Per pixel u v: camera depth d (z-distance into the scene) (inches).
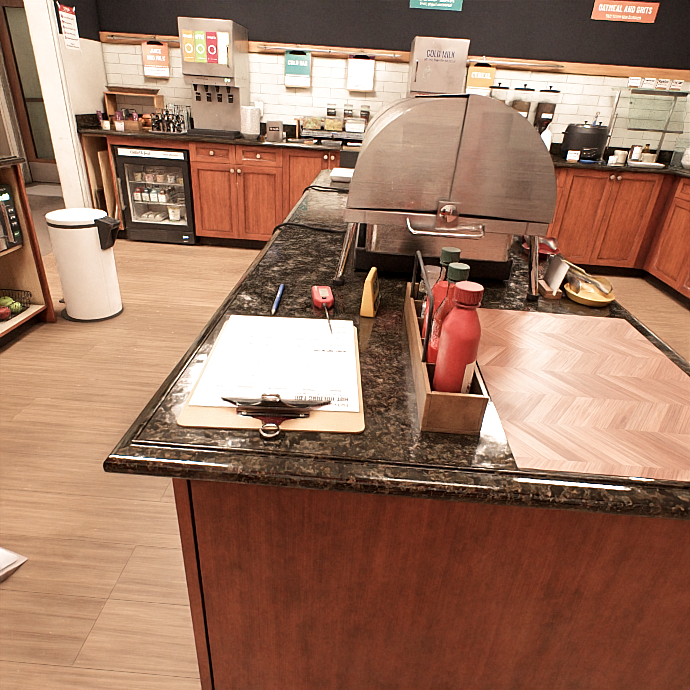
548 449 22.82
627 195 153.62
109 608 51.60
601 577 24.39
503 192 36.56
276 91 166.52
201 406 24.04
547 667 28.07
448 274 24.52
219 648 28.89
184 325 113.30
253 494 23.03
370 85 162.75
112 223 104.92
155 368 95.48
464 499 20.92
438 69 143.50
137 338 106.16
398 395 26.23
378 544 24.14
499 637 27.03
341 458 21.45
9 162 90.94
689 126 164.88
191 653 48.02
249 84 165.98
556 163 149.16
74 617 50.51
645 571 24.03
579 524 22.82
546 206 36.86
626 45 155.53
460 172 36.07
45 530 59.94
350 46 159.60
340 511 23.24
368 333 32.88
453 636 27.20
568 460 22.19
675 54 155.95
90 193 162.65
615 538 23.12
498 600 25.60
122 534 60.11
